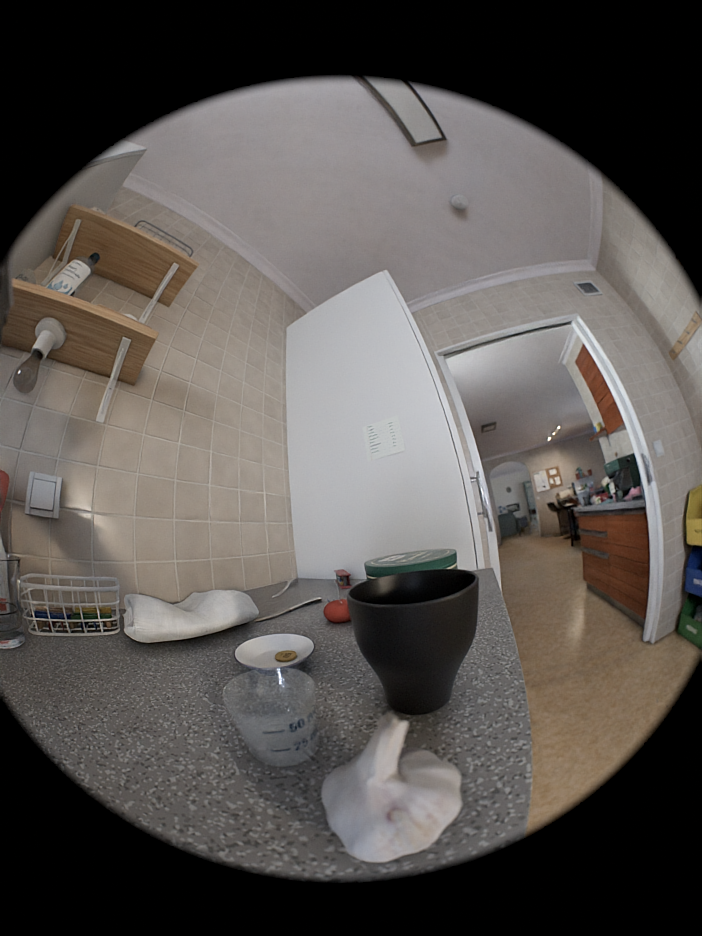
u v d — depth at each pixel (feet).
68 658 0.259
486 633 0.605
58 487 0.743
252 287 2.846
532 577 7.320
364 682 0.495
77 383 0.885
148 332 0.956
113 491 1.125
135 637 0.538
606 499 3.463
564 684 1.594
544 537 14.552
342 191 1.809
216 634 0.855
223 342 2.245
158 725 0.215
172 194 1.047
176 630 0.647
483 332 3.528
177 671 0.480
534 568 8.328
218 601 0.938
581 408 9.387
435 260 3.164
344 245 2.919
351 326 2.638
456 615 0.323
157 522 1.382
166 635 0.618
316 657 0.675
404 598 0.582
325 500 2.440
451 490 1.765
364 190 1.789
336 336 2.752
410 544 1.885
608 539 3.080
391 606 0.344
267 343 2.965
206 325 2.045
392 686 0.350
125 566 1.081
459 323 3.823
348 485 2.313
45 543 0.605
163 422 1.557
